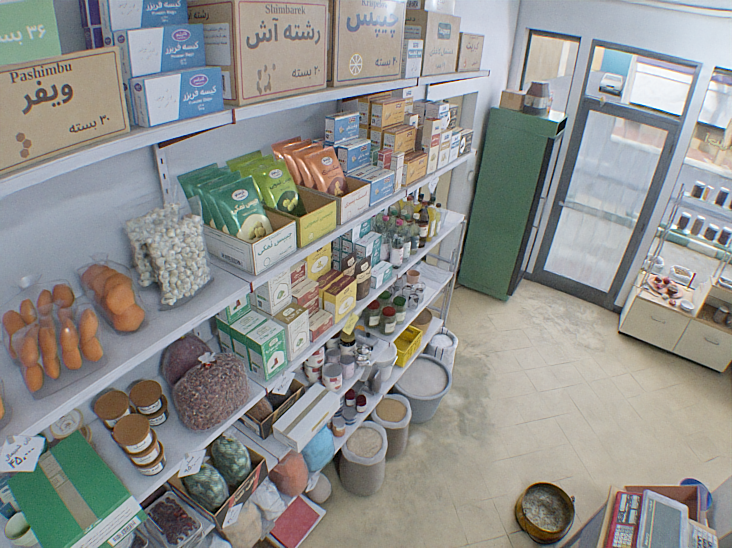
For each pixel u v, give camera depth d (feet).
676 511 4.981
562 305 14.157
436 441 9.394
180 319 3.344
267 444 5.744
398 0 4.200
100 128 2.215
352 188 5.326
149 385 4.084
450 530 7.566
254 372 4.855
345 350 7.136
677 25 8.930
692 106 9.665
